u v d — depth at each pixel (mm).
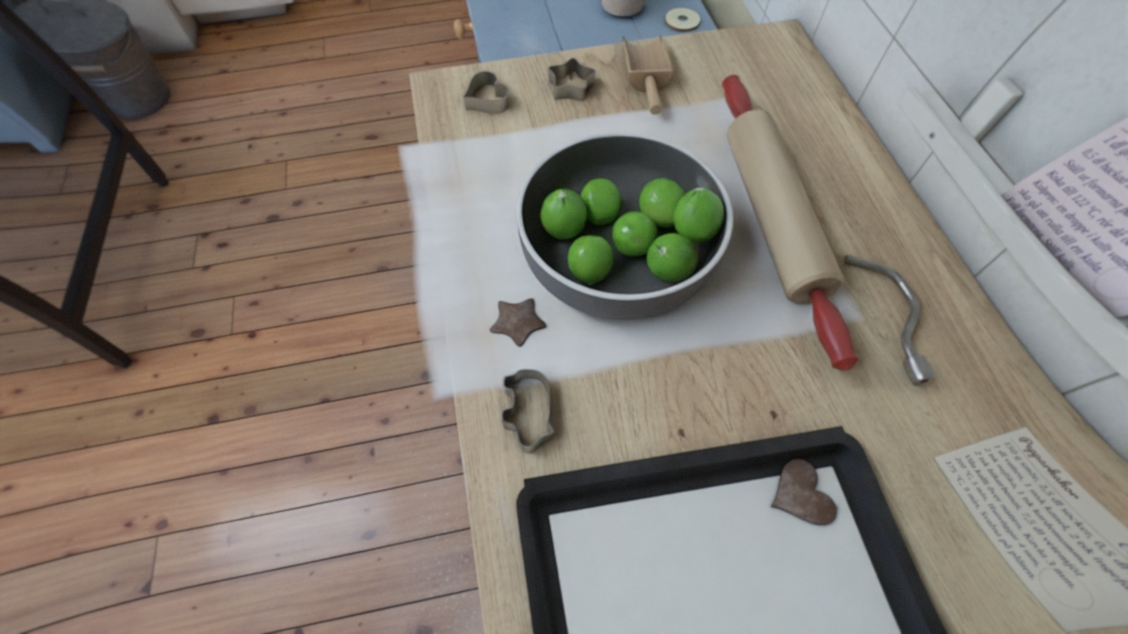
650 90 793
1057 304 533
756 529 534
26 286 1657
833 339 589
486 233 714
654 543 530
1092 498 550
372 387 1488
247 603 1245
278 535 1313
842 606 502
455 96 836
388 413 1453
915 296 648
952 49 653
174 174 1865
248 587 1260
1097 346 512
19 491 1375
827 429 566
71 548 1309
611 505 547
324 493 1358
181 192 1827
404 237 1726
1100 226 519
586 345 635
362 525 1322
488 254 698
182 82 2087
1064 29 556
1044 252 538
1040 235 551
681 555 524
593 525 538
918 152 724
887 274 668
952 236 696
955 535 533
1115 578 520
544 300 665
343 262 1683
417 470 1381
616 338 639
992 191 575
